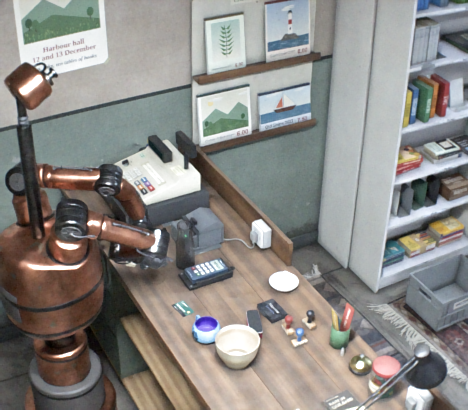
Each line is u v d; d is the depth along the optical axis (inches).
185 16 152.23
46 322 112.77
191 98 162.61
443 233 191.42
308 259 195.82
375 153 170.90
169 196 143.68
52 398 124.08
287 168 184.82
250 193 183.31
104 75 150.51
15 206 114.71
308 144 184.15
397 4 150.65
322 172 190.83
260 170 181.23
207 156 155.35
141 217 121.44
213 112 165.15
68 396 123.92
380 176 171.43
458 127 186.40
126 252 118.48
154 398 152.44
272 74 168.55
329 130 183.47
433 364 94.46
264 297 128.64
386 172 169.06
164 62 155.30
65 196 154.07
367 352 118.28
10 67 140.42
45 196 116.13
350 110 173.69
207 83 162.00
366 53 162.80
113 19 145.39
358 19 161.99
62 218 104.32
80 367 124.59
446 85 163.57
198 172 144.63
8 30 136.64
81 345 123.49
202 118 164.49
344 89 173.60
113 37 147.31
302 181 189.19
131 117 158.14
